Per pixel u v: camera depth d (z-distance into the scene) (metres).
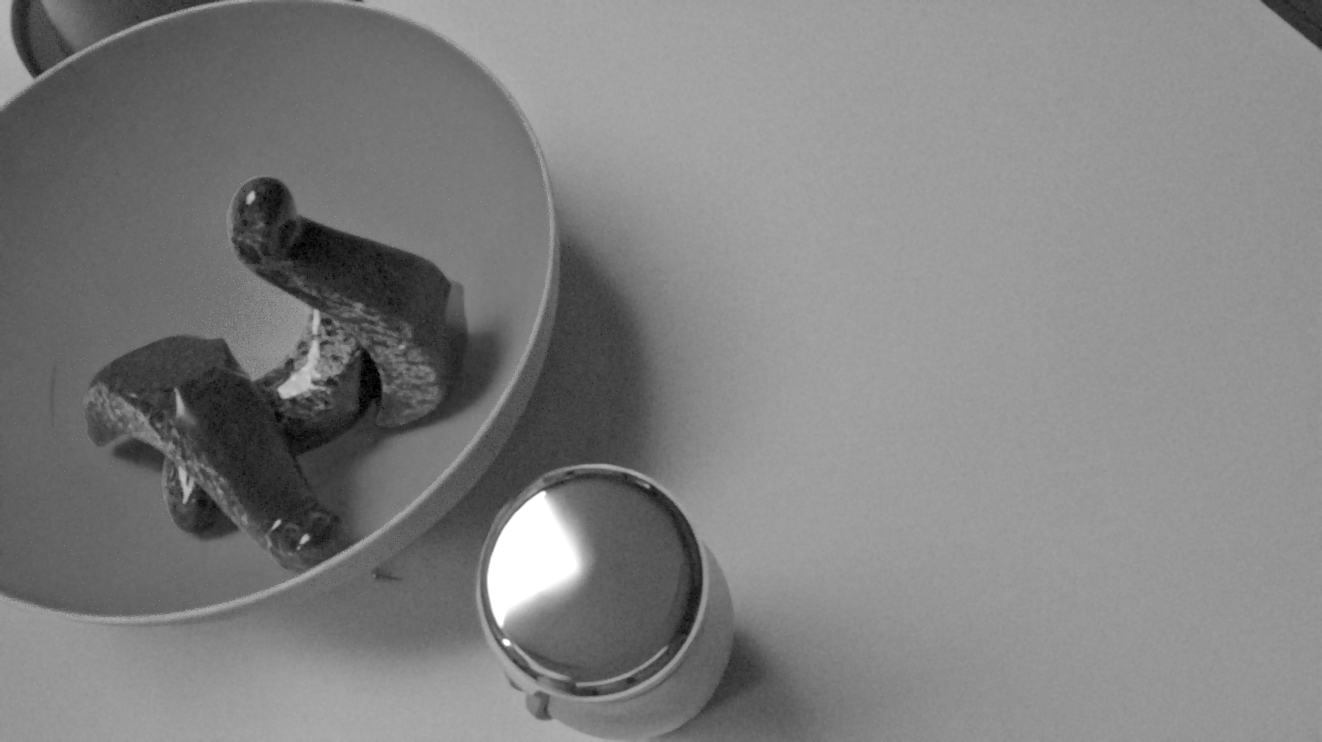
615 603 0.188
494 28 0.552
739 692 0.383
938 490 0.413
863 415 0.430
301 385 0.394
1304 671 0.370
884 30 0.528
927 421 0.427
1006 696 0.374
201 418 0.338
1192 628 0.380
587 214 0.490
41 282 0.411
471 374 0.425
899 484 0.415
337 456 0.433
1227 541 0.393
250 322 0.465
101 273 0.432
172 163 0.440
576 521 0.195
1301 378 0.422
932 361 0.439
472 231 0.438
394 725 0.387
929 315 0.449
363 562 0.299
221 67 0.421
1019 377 0.432
